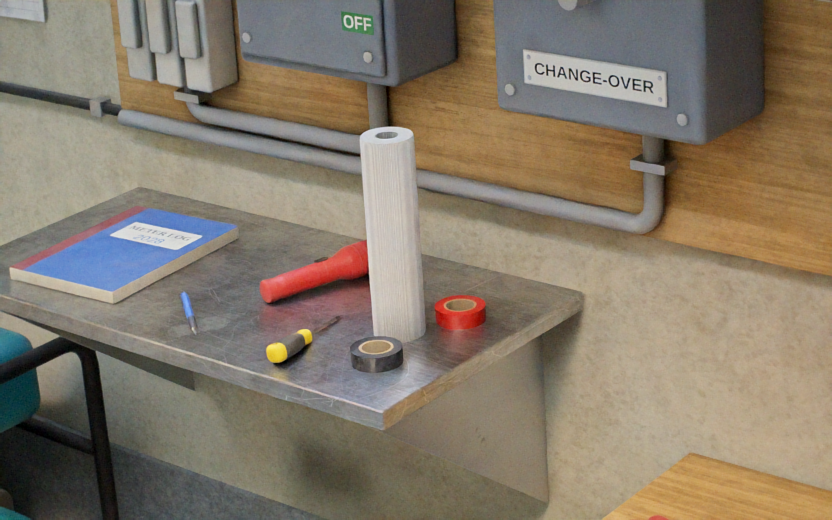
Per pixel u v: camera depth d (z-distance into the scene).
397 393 2.309
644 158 2.373
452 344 2.426
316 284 2.598
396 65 2.435
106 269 2.671
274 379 2.367
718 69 2.169
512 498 2.760
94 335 2.557
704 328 2.462
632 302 2.520
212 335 2.494
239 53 2.778
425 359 2.391
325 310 2.546
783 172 2.285
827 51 2.199
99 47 3.002
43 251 2.748
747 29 2.204
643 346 2.532
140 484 3.273
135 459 3.260
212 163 2.925
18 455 3.471
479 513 2.810
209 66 2.741
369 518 2.957
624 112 2.226
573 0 2.162
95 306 2.602
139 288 2.642
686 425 2.528
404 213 2.383
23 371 2.976
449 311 2.471
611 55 2.212
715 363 2.468
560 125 2.467
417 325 2.440
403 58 2.441
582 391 2.619
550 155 2.492
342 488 2.973
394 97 2.624
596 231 2.521
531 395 2.626
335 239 2.774
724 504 2.388
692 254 2.438
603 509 2.661
